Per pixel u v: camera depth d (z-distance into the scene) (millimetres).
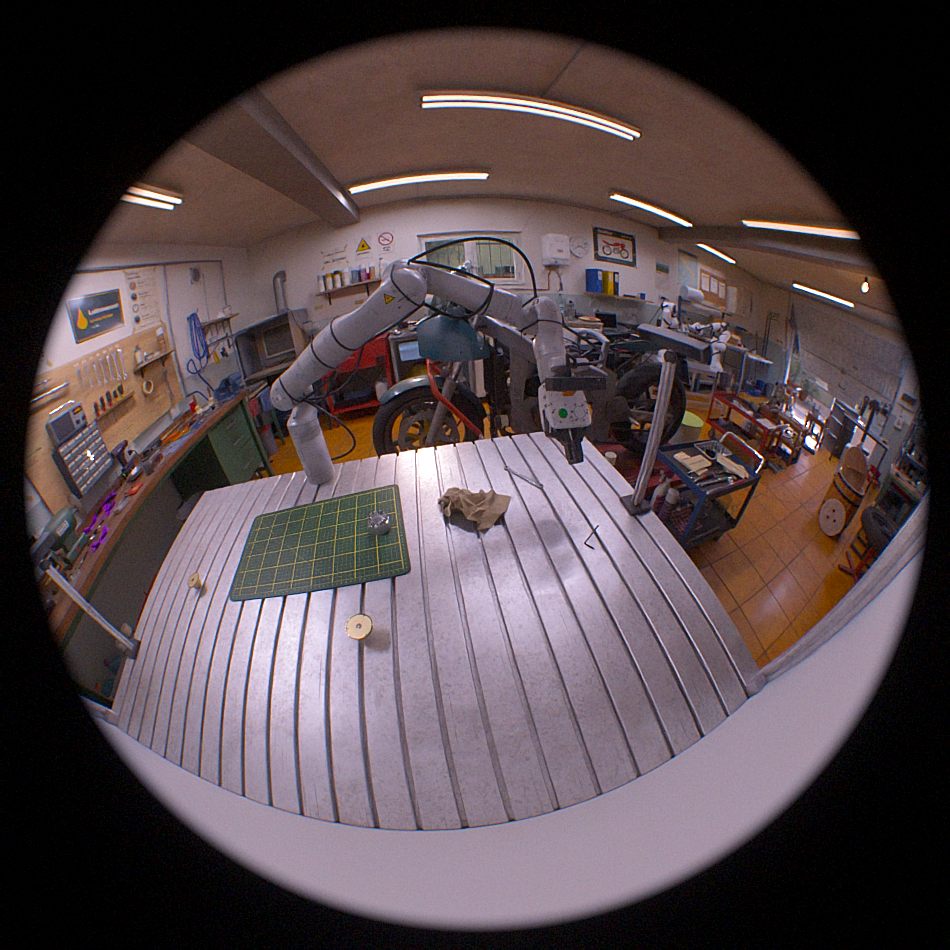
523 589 501
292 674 356
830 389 2468
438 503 689
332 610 478
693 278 2965
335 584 517
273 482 829
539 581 512
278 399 624
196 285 1313
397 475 833
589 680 350
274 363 2604
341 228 2188
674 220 1839
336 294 2659
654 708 290
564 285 3022
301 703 315
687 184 988
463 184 1878
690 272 2906
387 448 1512
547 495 706
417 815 191
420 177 1482
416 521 660
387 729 302
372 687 358
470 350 1151
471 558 567
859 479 859
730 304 3110
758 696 196
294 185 888
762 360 3195
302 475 849
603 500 675
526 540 595
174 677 260
